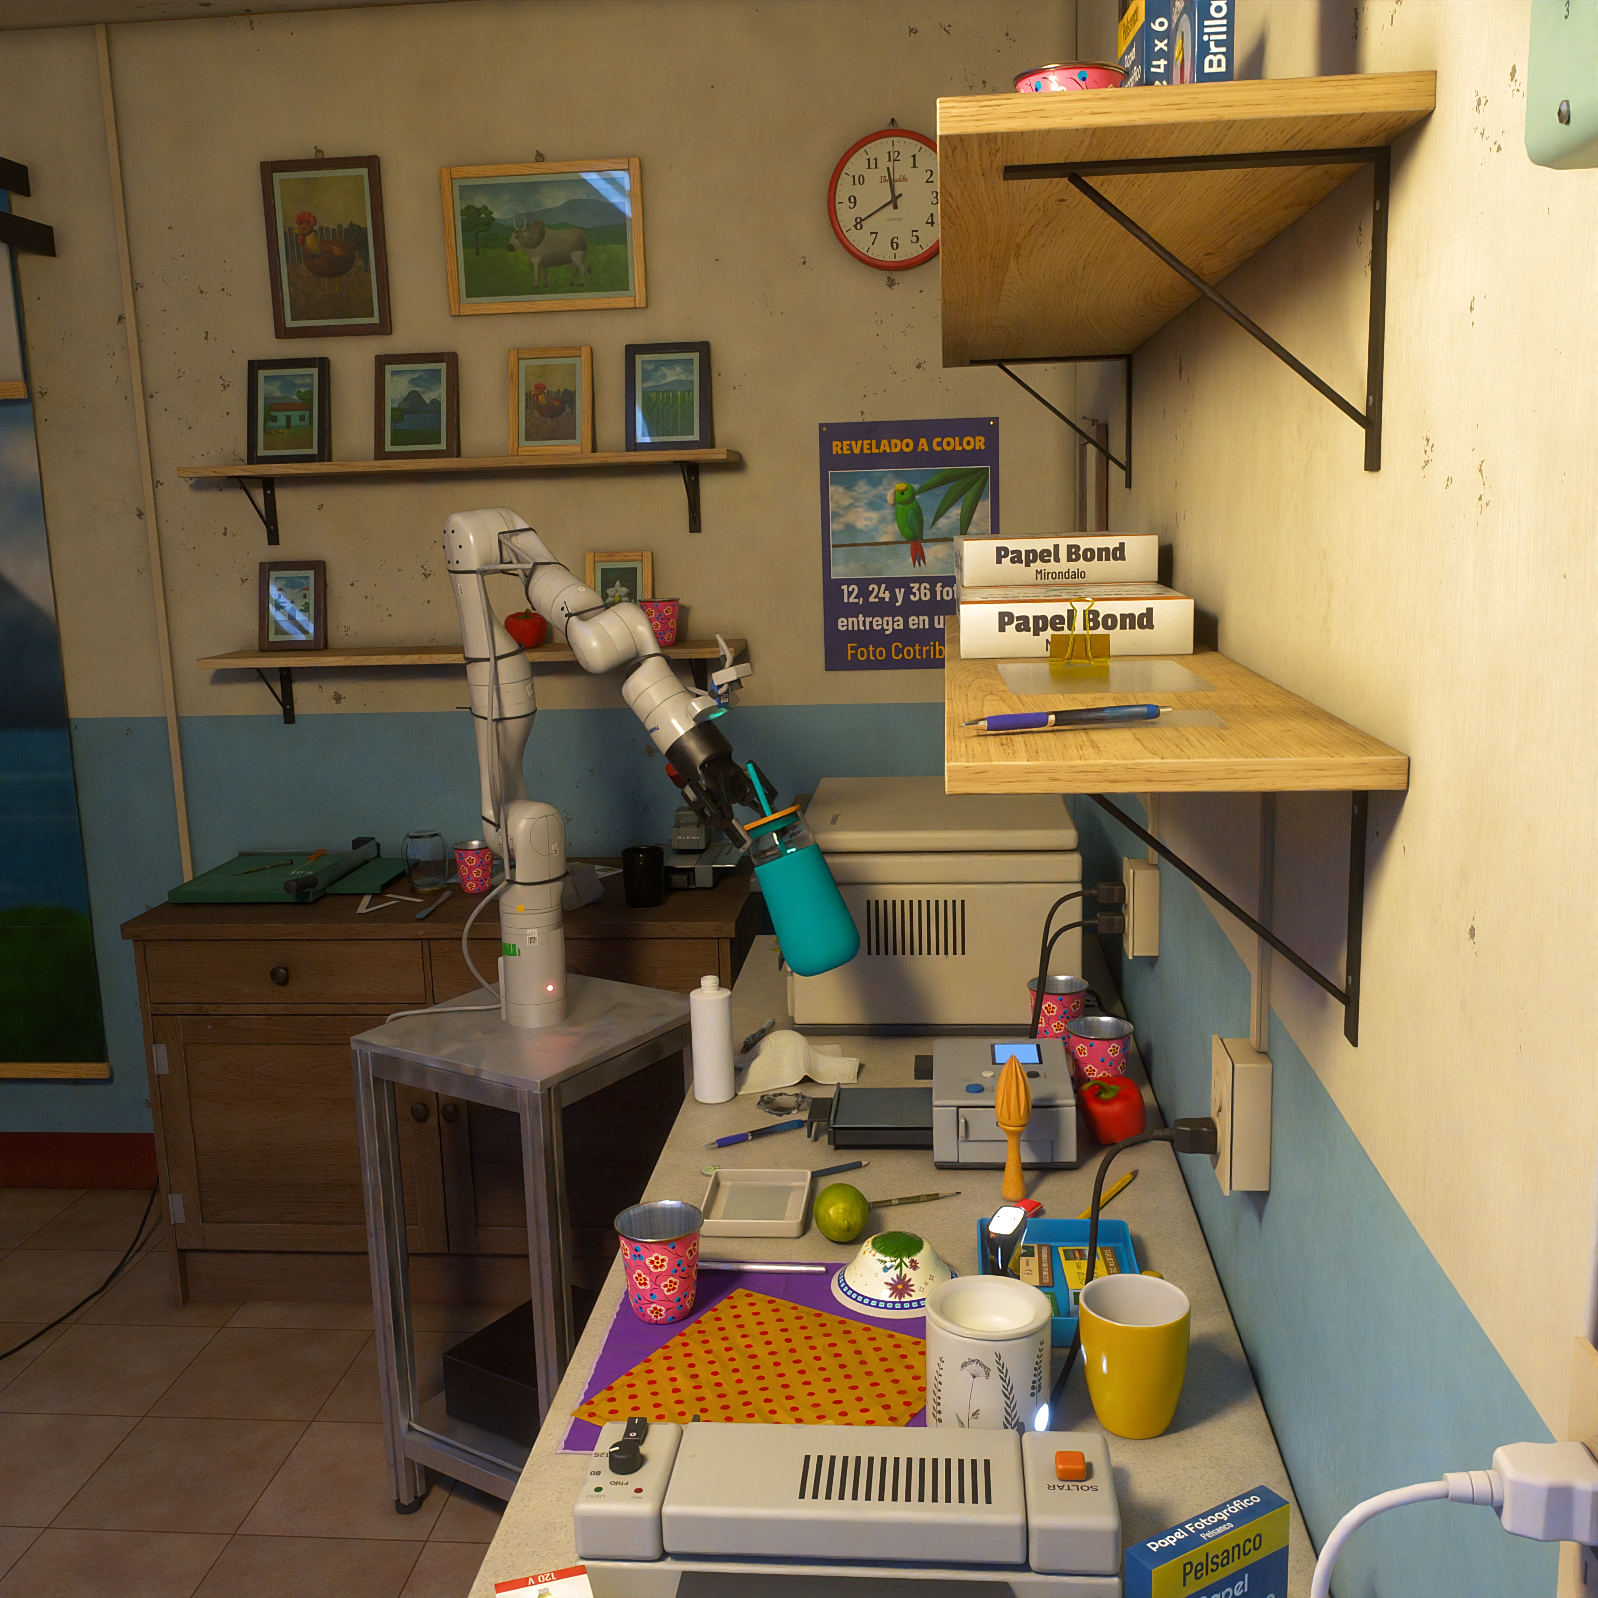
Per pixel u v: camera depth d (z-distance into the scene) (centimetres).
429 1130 296.3
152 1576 229.5
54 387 330.3
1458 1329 80.8
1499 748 74.0
